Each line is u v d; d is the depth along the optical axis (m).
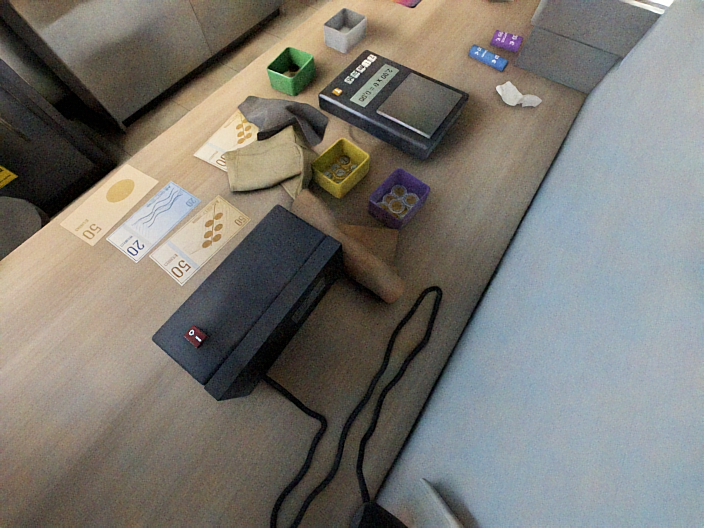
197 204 0.472
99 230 0.452
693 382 0.099
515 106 0.563
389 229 0.435
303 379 0.368
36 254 0.437
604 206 0.236
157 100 1.840
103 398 0.359
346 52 0.622
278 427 0.347
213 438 0.342
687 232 0.140
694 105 0.201
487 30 0.660
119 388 0.364
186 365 0.281
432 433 0.289
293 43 0.641
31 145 1.298
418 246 0.442
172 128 0.539
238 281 0.315
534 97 0.551
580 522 0.106
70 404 0.356
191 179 0.493
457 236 0.449
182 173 0.498
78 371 0.371
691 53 0.255
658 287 0.136
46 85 1.646
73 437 0.343
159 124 1.787
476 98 0.571
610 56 0.514
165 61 1.705
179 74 1.809
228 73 1.976
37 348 0.383
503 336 0.269
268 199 0.476
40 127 1.291
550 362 0.179
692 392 0.097
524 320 0.248
